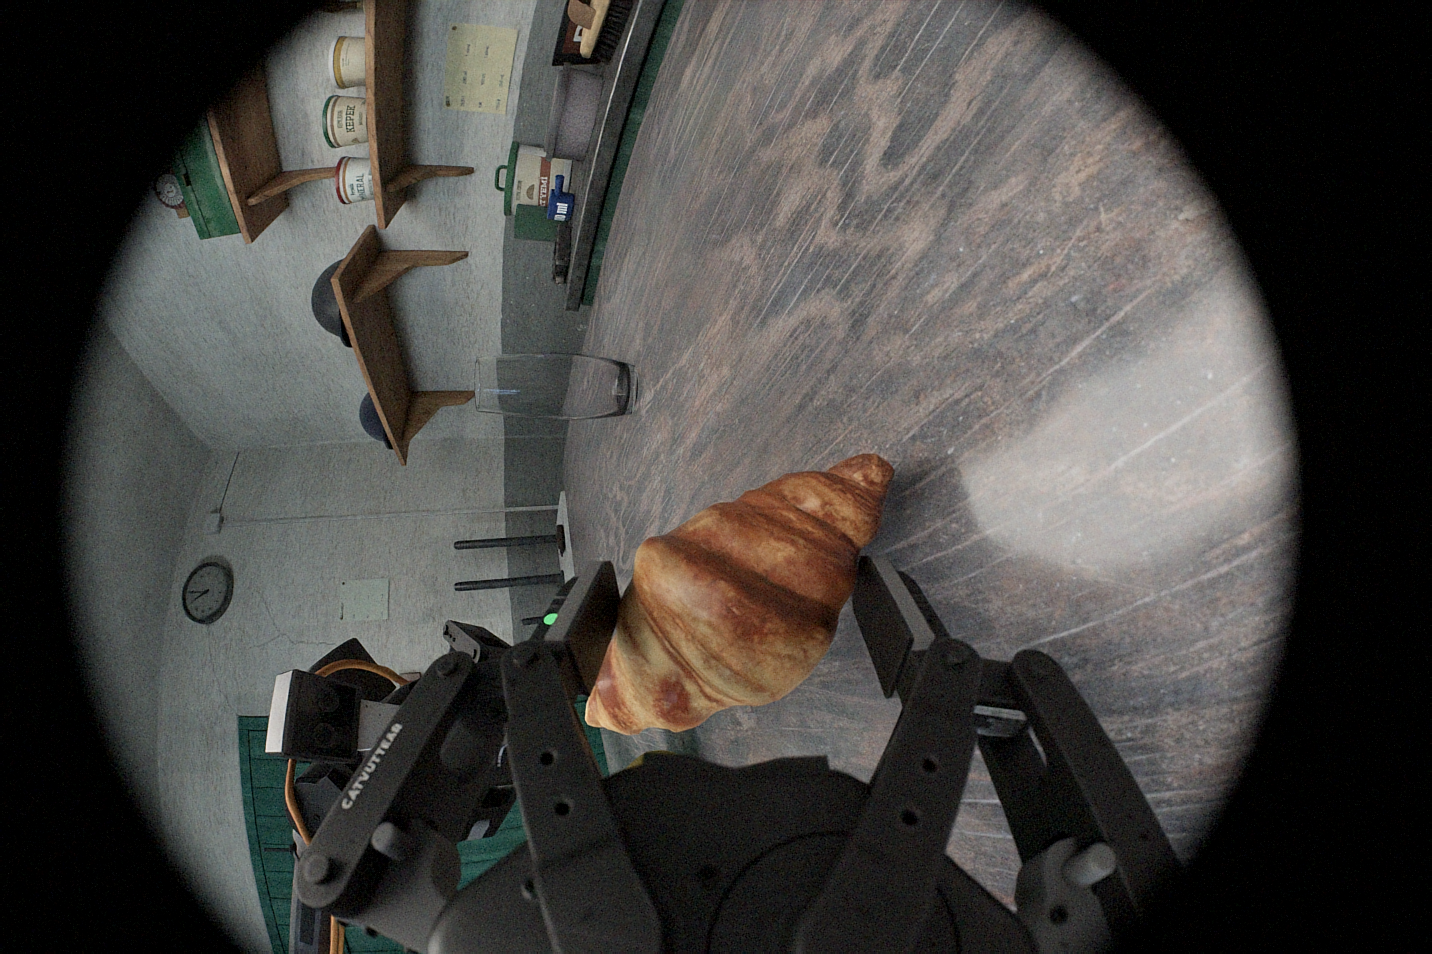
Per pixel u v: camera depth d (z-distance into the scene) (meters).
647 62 0.312
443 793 0.057
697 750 0.284
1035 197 0.061
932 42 0.064
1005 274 0.075
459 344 1.154
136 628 0.571
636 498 0.393
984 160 0.069
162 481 0.750
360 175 0.501
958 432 0.098
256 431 1.090
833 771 0.051
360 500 1.279
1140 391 0.051
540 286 1.054
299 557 1.084
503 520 1.484
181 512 0.856
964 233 0.083
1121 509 0.057
